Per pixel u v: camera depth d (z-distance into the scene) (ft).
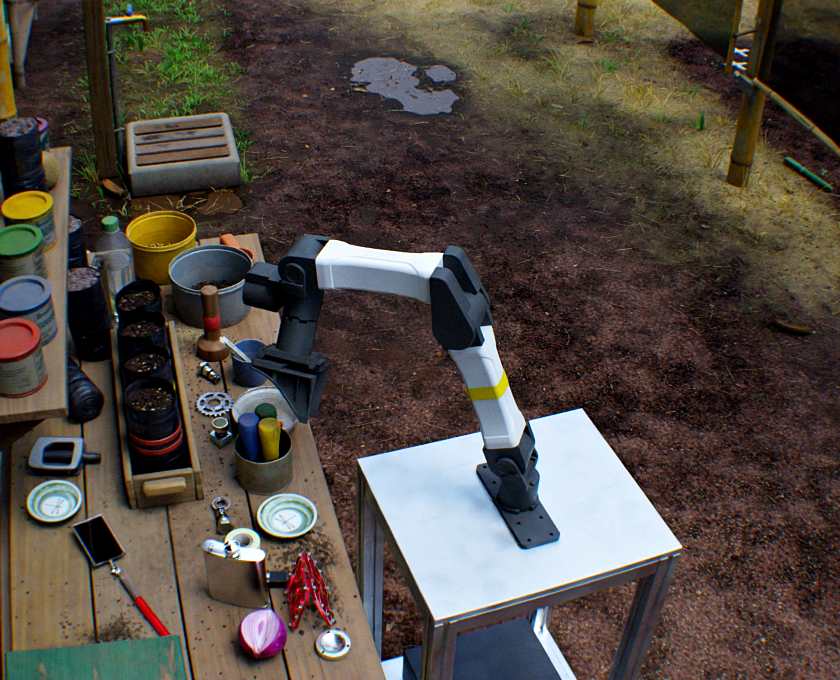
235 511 5.642
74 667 4.153
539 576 5.377
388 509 5.727
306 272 5.210
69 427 6.095
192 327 6.946
